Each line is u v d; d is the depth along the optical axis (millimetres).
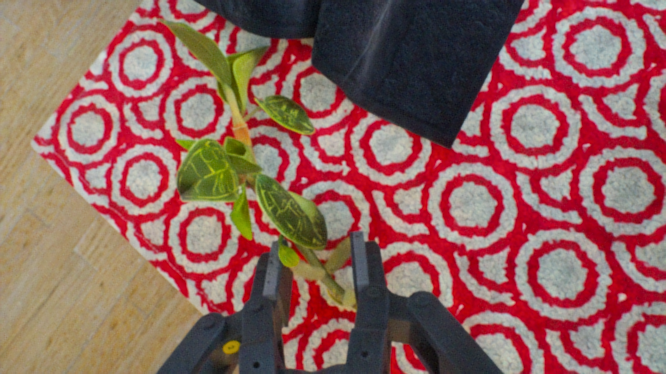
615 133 204
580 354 194
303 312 218
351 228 220
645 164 200
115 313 240
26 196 261
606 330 193
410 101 219
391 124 224
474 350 138
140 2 266
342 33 200
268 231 227
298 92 235
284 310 180
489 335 201
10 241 259
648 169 199
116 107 254
